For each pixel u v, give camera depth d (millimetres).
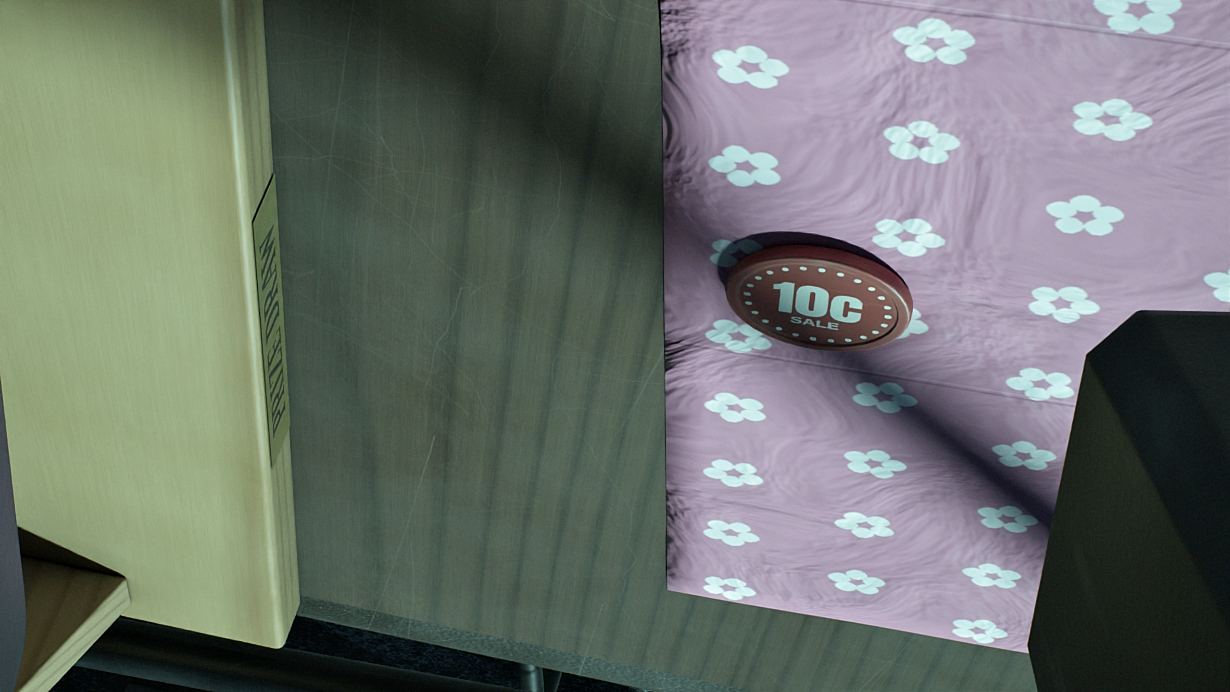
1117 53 359
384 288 465
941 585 524
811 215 414
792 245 422
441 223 441
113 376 486
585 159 414
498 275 453
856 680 577
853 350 442
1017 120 380
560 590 568
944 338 439
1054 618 100
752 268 426
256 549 544
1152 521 86
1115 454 91
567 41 387
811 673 579
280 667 718
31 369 490
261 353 468
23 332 477
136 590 579
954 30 363
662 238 431
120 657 724
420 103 410
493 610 585
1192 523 82
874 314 431
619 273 443
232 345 464
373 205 441
